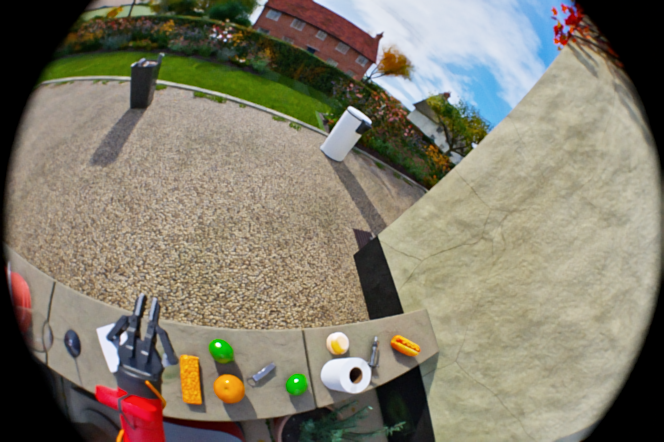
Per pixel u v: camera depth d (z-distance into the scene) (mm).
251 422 504
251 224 1143
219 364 310
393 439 646
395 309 1038
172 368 233
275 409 299
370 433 385
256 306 859
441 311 795
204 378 266
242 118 1863
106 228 508
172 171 973
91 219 442
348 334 556
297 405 332
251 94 2468
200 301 704
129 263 545
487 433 281
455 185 871
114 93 785
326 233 1483
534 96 428
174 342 276
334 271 1293
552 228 414
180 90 1531
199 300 703
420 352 653
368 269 1316
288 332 463
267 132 1953
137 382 86
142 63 672
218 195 1113
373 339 590
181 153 1095
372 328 619
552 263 393
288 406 320
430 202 997
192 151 1172
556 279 361
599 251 193
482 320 604
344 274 1326
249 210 1197
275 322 861
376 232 1899
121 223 590
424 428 555
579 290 251
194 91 1684
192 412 189
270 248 1121
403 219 1147
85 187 442
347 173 2377
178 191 936
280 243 1186
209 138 1364
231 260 928
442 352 709
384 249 1233
